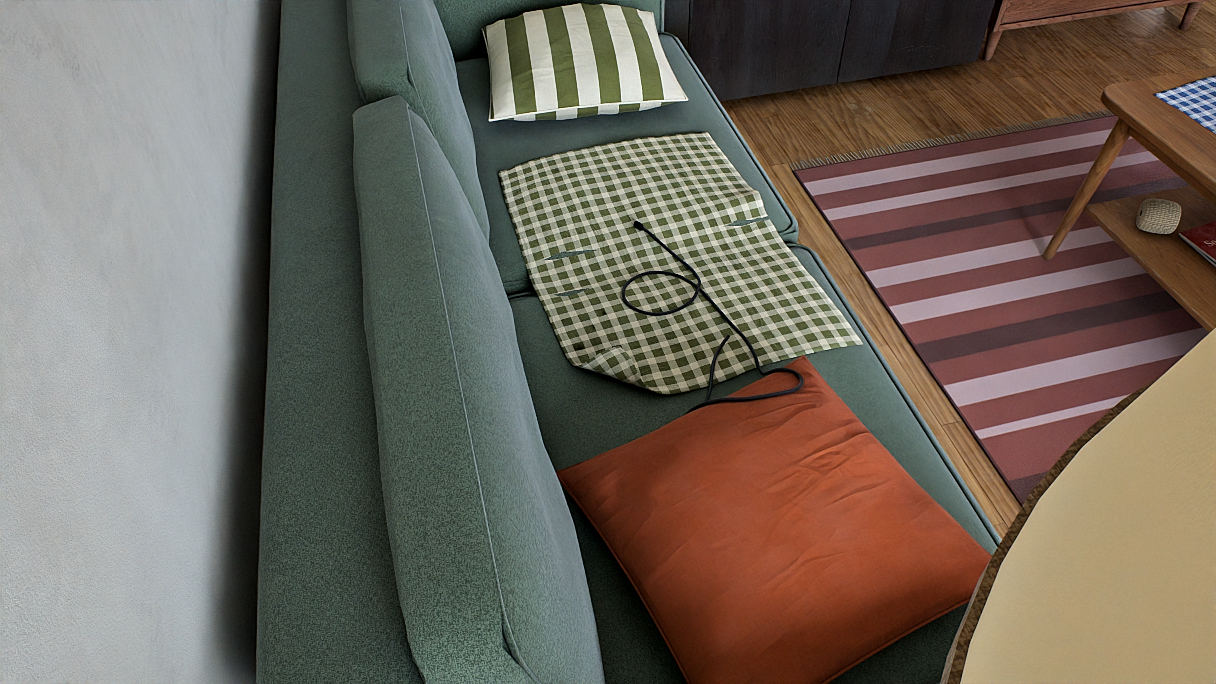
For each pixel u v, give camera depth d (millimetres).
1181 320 1984
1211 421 123
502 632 647
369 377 861
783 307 1432
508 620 653
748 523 1005
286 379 862
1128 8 2800
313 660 659
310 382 858
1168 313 2001
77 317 597
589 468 1143
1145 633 111
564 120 1847
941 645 1034
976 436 1768
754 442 1078
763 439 1081
